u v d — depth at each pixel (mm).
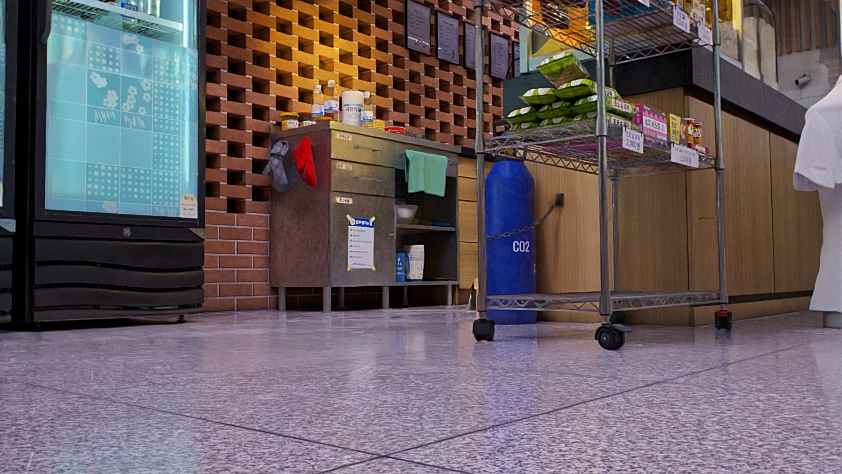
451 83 5019
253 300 3745
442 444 740
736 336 1986
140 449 731
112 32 2621
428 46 4830
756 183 2869
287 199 3750
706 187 2477
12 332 2399
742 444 728
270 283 3817
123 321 2971
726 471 629
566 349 1680
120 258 2604
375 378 1228
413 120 4805
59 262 2558
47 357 1611
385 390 1097
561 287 2676
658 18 2148
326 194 3564
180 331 2373
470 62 5164
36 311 2396
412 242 4502
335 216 3561
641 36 2503
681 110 2413
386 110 4556
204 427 836
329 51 4197
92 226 2539
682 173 2404
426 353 1621
